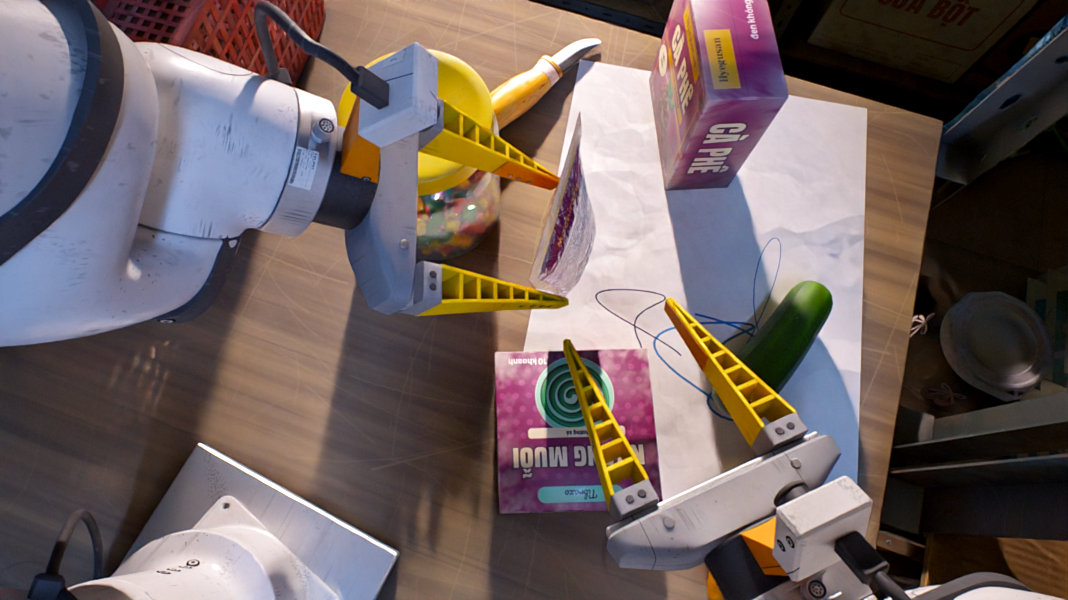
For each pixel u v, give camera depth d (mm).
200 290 321
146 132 237
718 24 518
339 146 347
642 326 595
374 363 582
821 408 574
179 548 449
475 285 398
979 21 1531
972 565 541
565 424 524
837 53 1756
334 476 552
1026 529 443
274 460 555
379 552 519
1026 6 1461
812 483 359
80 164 205
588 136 657
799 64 1786
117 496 544
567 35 696
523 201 634
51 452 555
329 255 614
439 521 541
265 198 322
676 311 442
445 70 502
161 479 549
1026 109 604
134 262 271
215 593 414
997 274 816
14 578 523
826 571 316
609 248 619
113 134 219
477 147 431
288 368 580
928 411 761
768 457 382
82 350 583
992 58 1612
